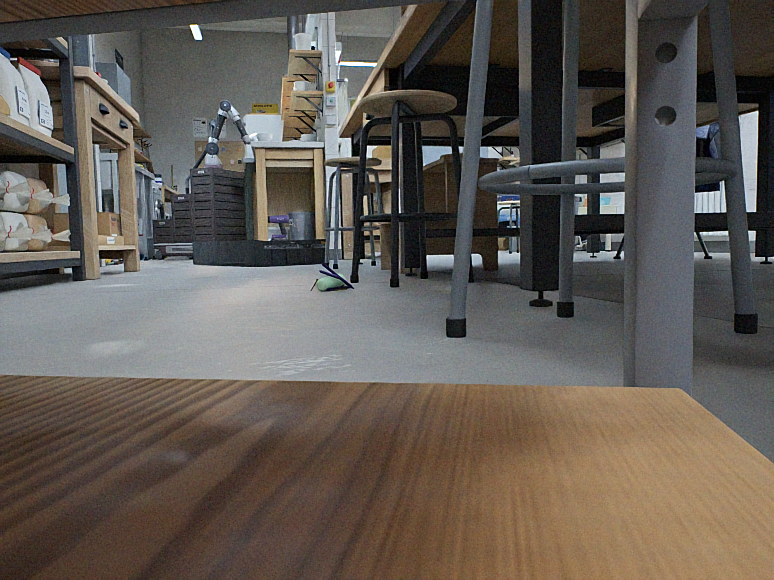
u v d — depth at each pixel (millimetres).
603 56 2097
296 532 127
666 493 142
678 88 237
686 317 243
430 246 2409
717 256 3513
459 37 1868
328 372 584
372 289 1611
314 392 247
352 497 144
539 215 1085
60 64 2298
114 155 4870
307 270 2870
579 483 149
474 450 174
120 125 2951
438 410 217
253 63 9202
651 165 241
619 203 5455
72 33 300
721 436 182
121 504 143
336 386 257
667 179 240
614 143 5468
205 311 1158
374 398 235
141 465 168
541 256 1091
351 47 9469
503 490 146
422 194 1976
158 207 6531
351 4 271
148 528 130
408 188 2152
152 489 151
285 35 9264
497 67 2202
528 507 137
